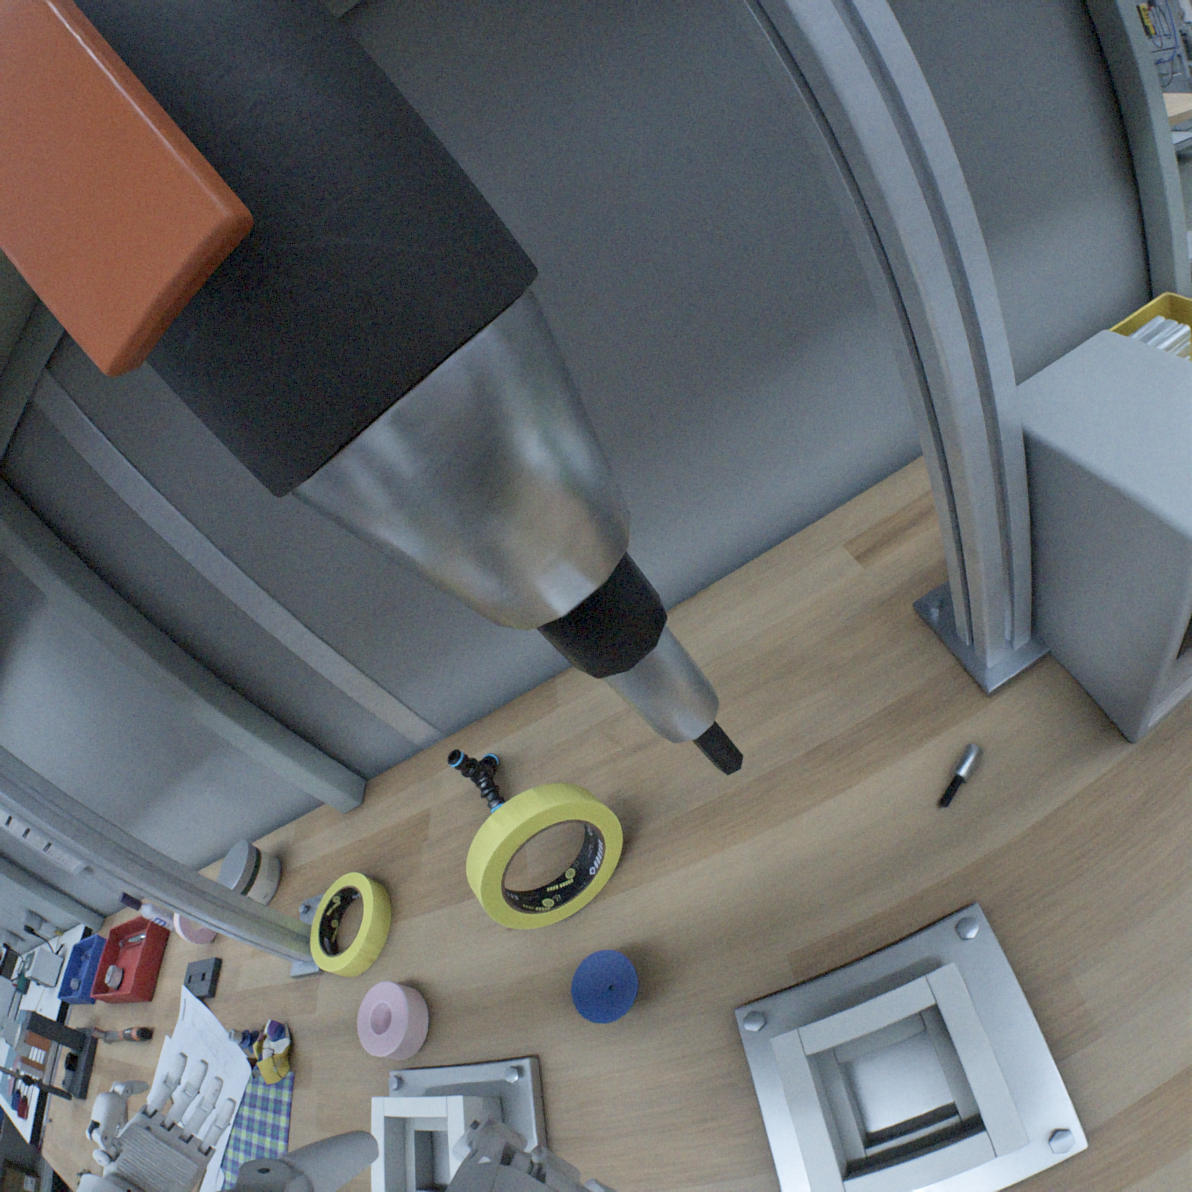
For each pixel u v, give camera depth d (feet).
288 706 1.855
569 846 1.349
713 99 0.935
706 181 1.061
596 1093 0.839
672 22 0.809
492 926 1.289
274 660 1.721
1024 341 1.355
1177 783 0.595
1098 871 0.617
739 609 1.586
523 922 1.093
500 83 0.872
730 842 1.114
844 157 0.497
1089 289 1.238
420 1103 0.832
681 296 1.232
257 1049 1.270
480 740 1.867
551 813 1.060
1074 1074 0.427
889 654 1.189
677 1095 0.768
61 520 1.265
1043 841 0.719
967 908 0.709
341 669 1.770
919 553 1.317
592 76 0.884
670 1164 0.664
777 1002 0.786
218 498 1.352
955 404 0.620
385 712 1.916
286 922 1.499
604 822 1.152
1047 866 0.687
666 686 0.253
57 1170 1.125
